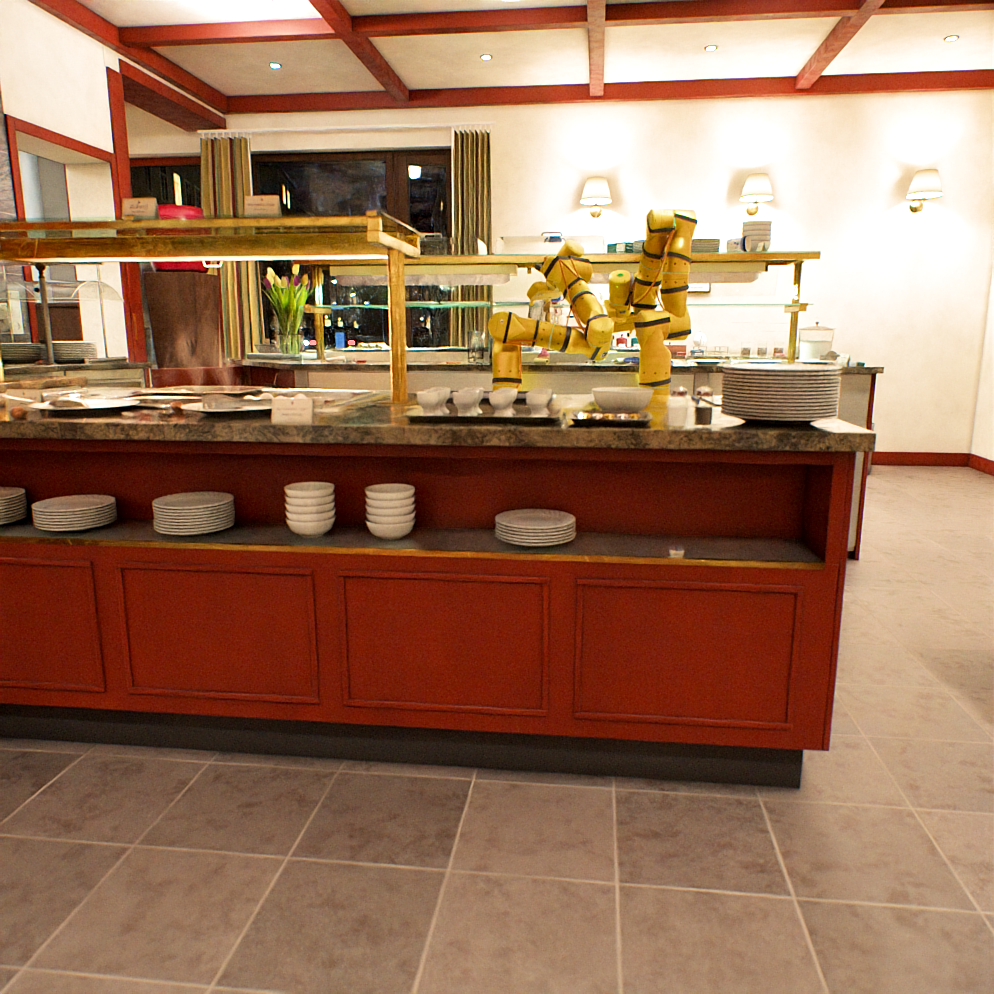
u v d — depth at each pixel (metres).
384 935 1.425
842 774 1.943
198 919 1.463
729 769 1.894
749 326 6.369
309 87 6.189
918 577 3.502
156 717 2.051
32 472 2.141
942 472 6.120
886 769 1.965
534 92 6.141
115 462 2.107
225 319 6.655
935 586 3.379
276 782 1.908
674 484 1.944
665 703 1.837
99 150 4.898
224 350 6.761
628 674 1.834
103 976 1.334
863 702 2.321
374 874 1.585
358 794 1.859
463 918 1.466
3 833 1.714
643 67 5.720
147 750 2.054
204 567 1.899
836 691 2.392
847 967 1.353
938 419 6.342
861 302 6.234
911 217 6.071
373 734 1.987
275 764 1.988
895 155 5.998
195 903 1.504
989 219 6.010
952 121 5.908
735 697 1.814
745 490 1.927
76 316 5.269
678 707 1.835
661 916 1.471
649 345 3.189
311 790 1.875
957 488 5.494
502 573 1.820
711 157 6.151
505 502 2.004
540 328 3.255
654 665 1.822
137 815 1.778
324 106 6.344
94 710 2.069
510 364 3.362
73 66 4.660
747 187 5.973
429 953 1.383
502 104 6.219
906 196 6.045
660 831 1.721
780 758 1.874
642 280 3.324
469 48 5.337
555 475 1.975
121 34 4.969
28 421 1.829
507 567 1.816
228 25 4.884
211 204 6.499
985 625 2.930
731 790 1.875
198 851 1.655
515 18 4.686
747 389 1.721
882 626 2.920
